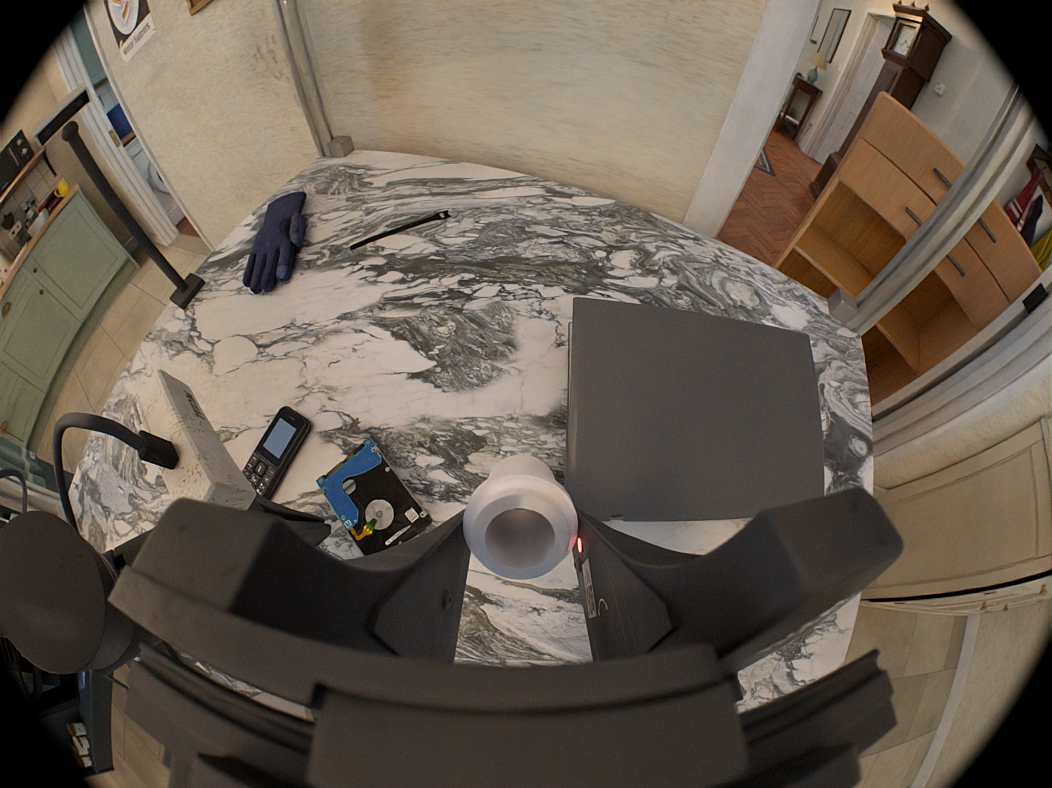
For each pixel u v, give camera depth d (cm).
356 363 34.9
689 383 29.8
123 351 119.2
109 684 41.9
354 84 47.8
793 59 22.0
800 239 104.4
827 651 21.5
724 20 22.8
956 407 46.6
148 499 26.2
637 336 30.9
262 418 31.8
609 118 43.3
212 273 41.9
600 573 8.8
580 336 30.7
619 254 43.1
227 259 43.2
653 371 30.0
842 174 67.6
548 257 42.2
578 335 30.8
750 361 30.5
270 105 53.9
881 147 50.3
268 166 74.1
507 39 35.8
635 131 43.6
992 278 36.0
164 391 10.7
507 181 50.1
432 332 36.8
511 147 54.2
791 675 21.0
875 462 78.7
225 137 65.0
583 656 23.7
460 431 32.1
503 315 38.0
